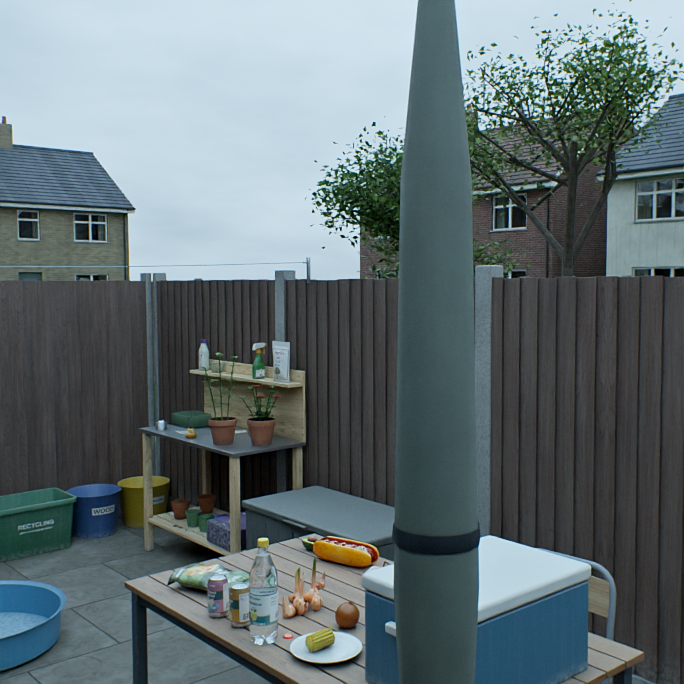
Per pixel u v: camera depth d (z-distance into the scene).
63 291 6.122
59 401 6.148
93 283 6.272
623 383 3.536
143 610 2.983
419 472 1.407
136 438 6.557
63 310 6.129
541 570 2.255
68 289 6.152
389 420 4.626
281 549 3.348
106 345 6.363
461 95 1.401
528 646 2.137
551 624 2.196
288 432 5.250
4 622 4.522
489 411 4.078
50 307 6.066
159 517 5.705
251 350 5.607
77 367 6.218
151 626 4.463
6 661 3.945
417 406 1.403
